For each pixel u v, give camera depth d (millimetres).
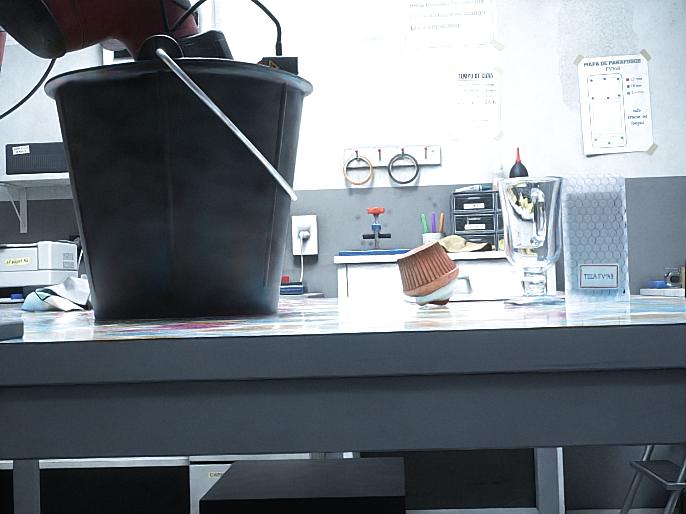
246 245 1151
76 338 698
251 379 659
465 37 3291
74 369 664
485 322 749
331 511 1829
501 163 3272
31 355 665
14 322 721
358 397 663
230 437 667
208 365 659
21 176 3137
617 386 655
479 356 650
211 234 1128
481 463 3247
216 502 1841
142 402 671
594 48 3264
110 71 1103
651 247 3235
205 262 1128
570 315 835
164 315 1129
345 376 655
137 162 1113
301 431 665
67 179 3152
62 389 674
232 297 1147
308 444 664
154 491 3308
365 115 3304
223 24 3342
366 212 3294
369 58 3309
